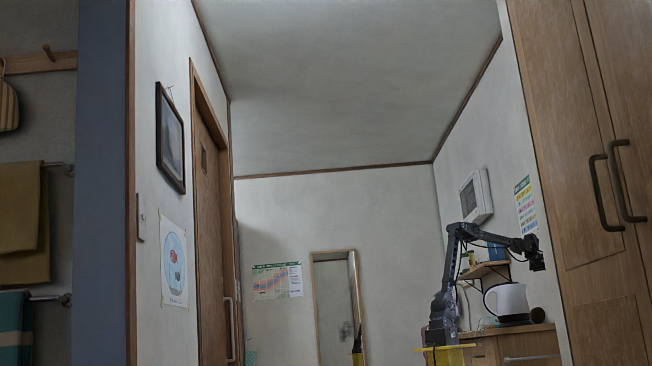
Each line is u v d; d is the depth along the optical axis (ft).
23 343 5.474
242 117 14.826
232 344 11.396
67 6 6.610
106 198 5.419
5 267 5.698
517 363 8.880
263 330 18.219
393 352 18.043
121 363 5.043
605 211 4.240
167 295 6.637
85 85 5.710
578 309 4.812
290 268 18.706
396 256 18.802
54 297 5.490
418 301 18.438
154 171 6.543
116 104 5.658
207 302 9.935
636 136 3.755
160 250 6.501
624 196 3.971
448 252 8.553
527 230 11.418
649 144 3.617
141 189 5.971
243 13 10.408
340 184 19.415
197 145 10.233
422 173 19.506
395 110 15.236
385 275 18.648
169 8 8.021
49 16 6.579
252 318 18.313
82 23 5.885
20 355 5.295
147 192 6.186
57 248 5.903
